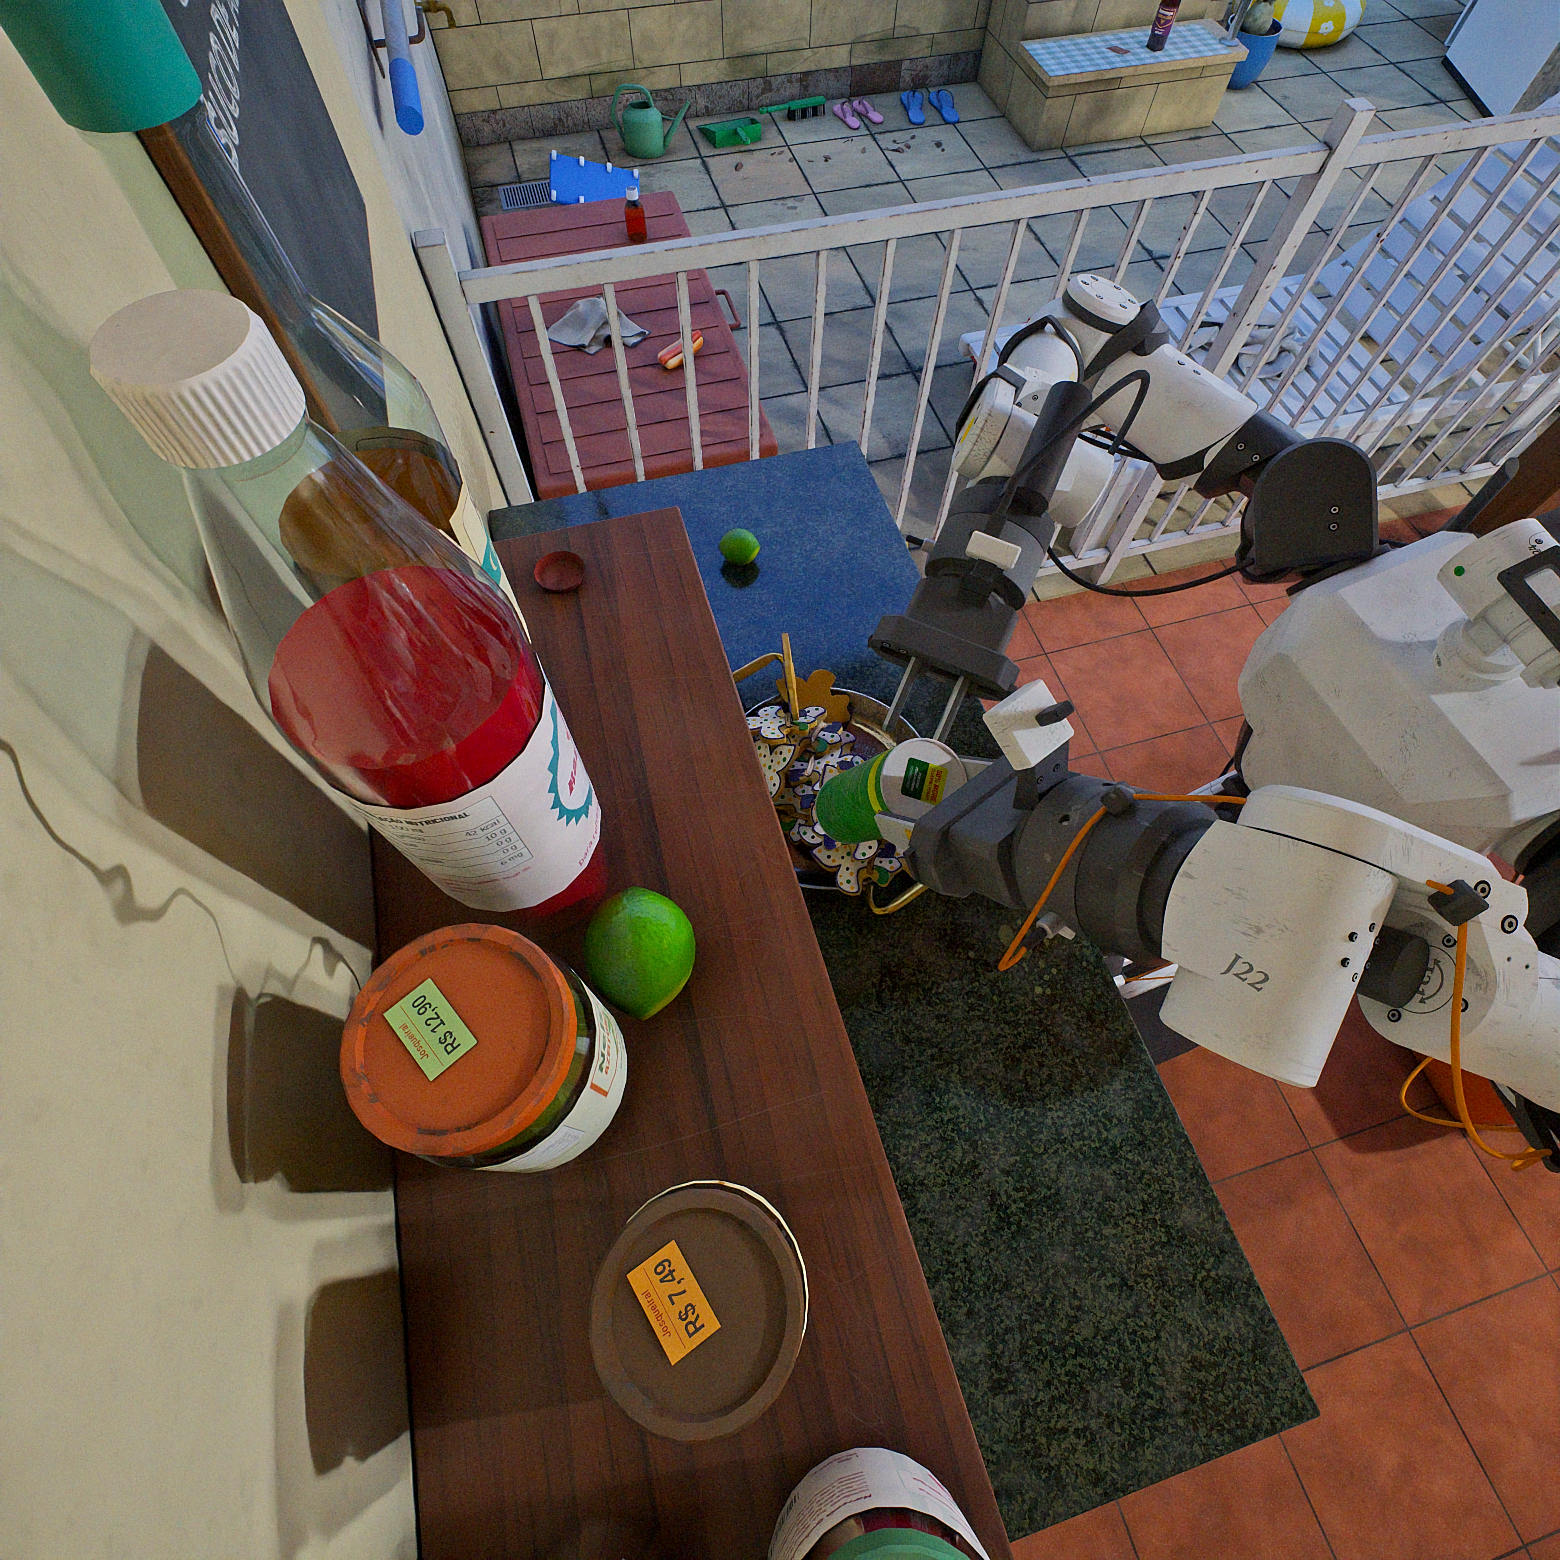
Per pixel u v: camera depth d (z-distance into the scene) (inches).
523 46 120.79
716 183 125.68
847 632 41.60
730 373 72.95
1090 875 15.69
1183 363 31.20
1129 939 15.46
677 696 17.28
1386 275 91.26
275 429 6.19
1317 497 28.90
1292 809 13.40
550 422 69.65
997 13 131.48
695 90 131.32
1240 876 13.76
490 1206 12.84
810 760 35.88
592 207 84.55
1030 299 113.62
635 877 15.40
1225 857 14.07
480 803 9.92
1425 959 14.39
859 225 48.08
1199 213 53.96
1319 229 122.72
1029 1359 27.65
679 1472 11.38
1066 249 53.94
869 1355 12.04
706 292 78.49
